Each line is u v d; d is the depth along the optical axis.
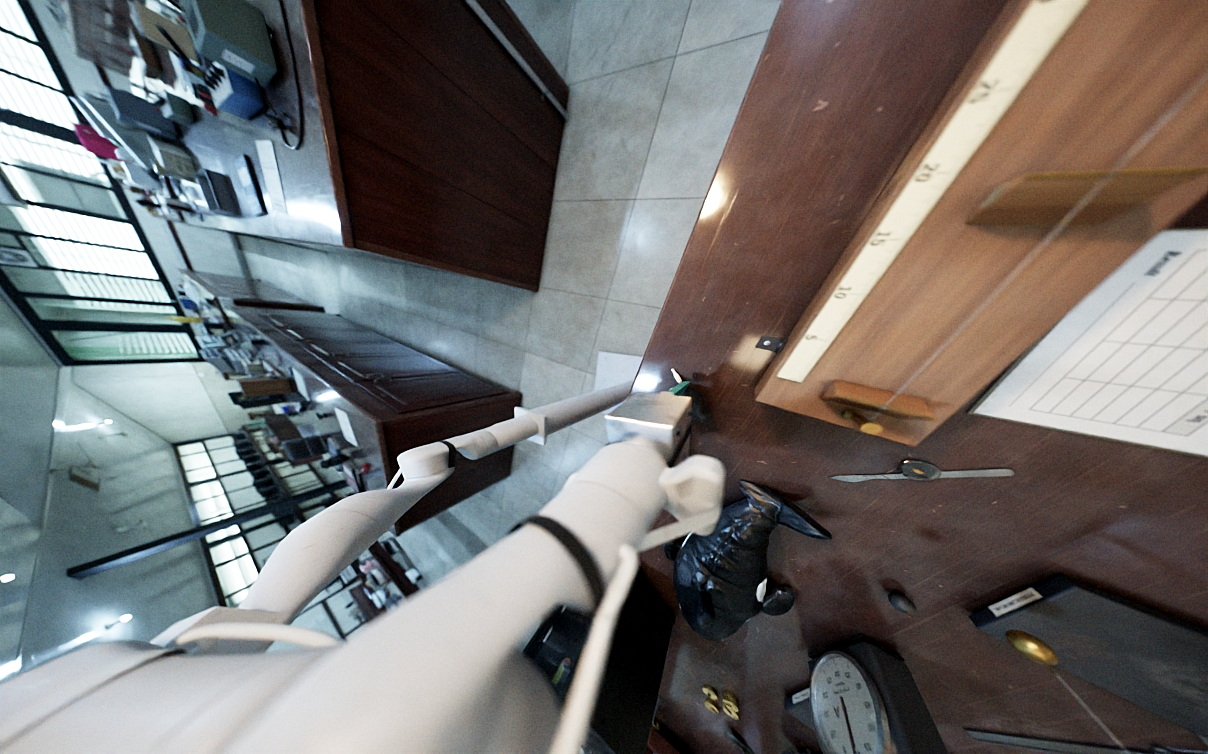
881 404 0.183
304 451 1.980
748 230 0.300
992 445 0.250
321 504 7.565
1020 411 0.234
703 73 0.927
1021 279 0.157
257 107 0.853
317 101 0.680
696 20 0.898
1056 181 0.128
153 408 8.005
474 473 1.958
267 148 0.930
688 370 0.383
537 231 1.393
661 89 1.002
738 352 0.342
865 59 0.226
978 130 0.149
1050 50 0.134
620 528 0.138
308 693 0.069
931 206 0.165
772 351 0.322
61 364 4.434
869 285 0.189
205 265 5.072
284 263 4.105
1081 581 0.246
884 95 0.226
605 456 0.191
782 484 0.360
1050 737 0.289
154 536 5.127
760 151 0.276
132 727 0.097
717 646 0.506
